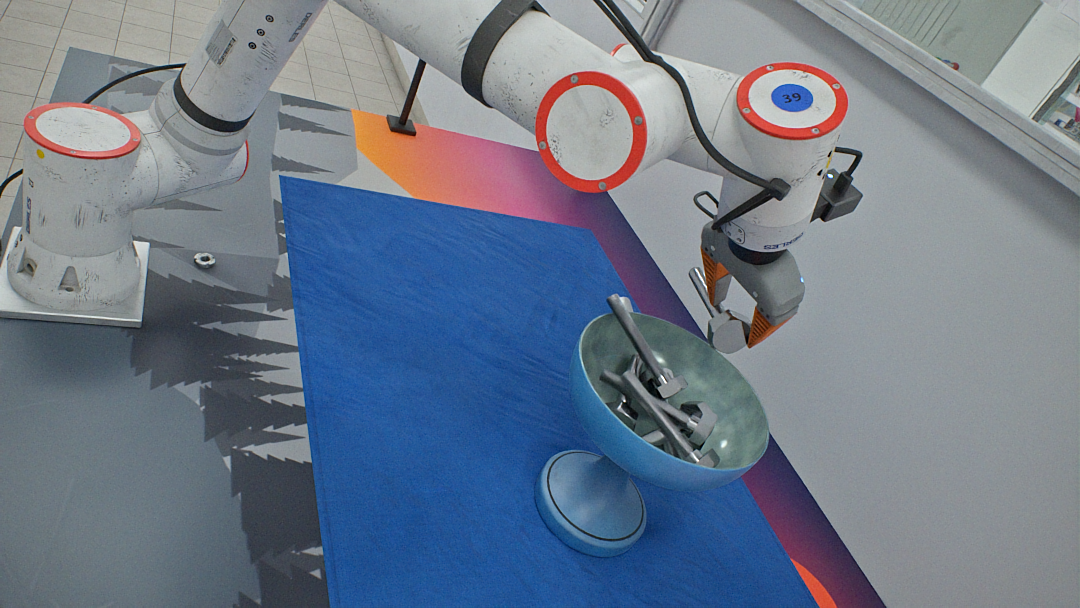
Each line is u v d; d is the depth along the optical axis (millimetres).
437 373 1063
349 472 867
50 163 762
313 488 830
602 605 865
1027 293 936
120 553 686
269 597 713
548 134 486
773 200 559
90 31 2876
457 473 933
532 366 1165
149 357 876
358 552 790
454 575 817
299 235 1182
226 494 780
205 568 709
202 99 834
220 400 871
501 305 1260
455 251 1333
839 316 1191
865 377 1136
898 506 1064
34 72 2504
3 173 2060
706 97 542
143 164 840
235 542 743
